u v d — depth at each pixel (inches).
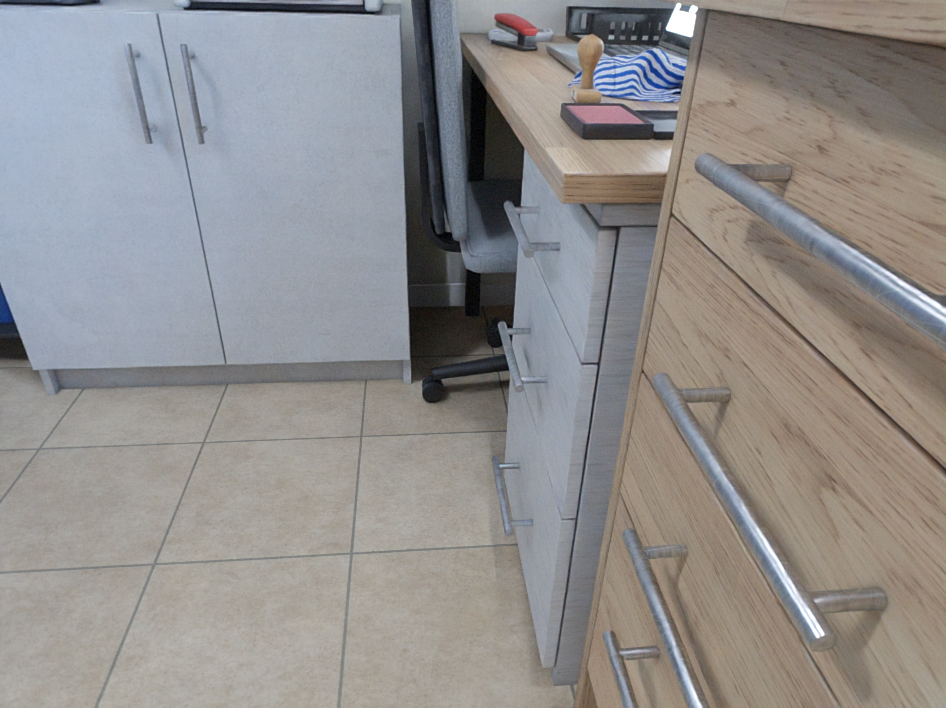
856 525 12.02
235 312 56.84
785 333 14.13
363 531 46.89
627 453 24.83
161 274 54.45
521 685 37.20
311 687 36.78
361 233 54.28
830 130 12.45
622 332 25.52
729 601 17.01
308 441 55.43
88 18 44.66
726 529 17.07
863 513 11.82
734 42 15.96
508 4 62.29
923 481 10.40
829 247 9.90
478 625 40.49
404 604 41.67
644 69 35.01
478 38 58.69
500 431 57.30
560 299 29.49
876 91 11.21
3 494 49.13
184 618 40.38
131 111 47.89
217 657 38.20
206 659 38.07
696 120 18.17
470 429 57.43
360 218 53.62
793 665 14.17
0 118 47.30
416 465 53.16
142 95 47.42
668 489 20.90
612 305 24.86
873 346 11.45
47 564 43.65
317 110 49.07
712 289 17.48
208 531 46.51
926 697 10.47
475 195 55.12
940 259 9.95
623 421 27.80
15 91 46.51
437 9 37.55
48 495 49.16
